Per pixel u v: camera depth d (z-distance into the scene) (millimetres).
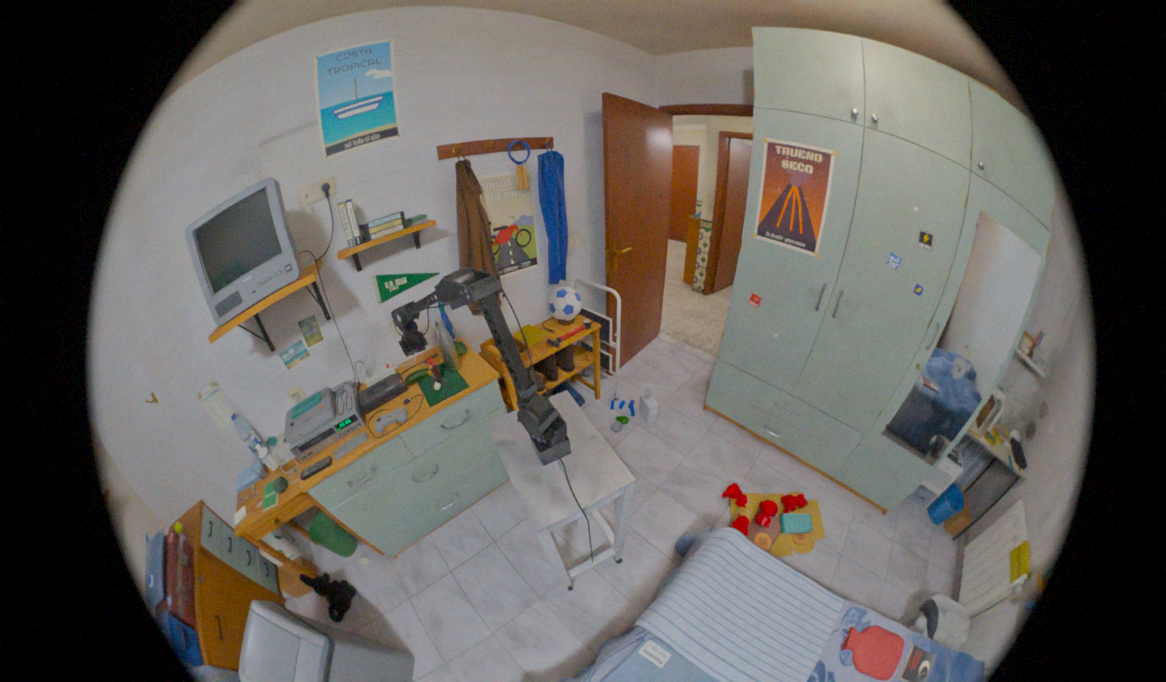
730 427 1947
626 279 2076
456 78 872
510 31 858
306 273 667
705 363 2551
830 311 1136
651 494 1589
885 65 349
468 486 1402
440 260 1295
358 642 589
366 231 878
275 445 836
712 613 682
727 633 618
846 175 795
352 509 924
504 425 959
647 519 1465
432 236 1211
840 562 1046
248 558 675
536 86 1141
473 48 820
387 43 559
